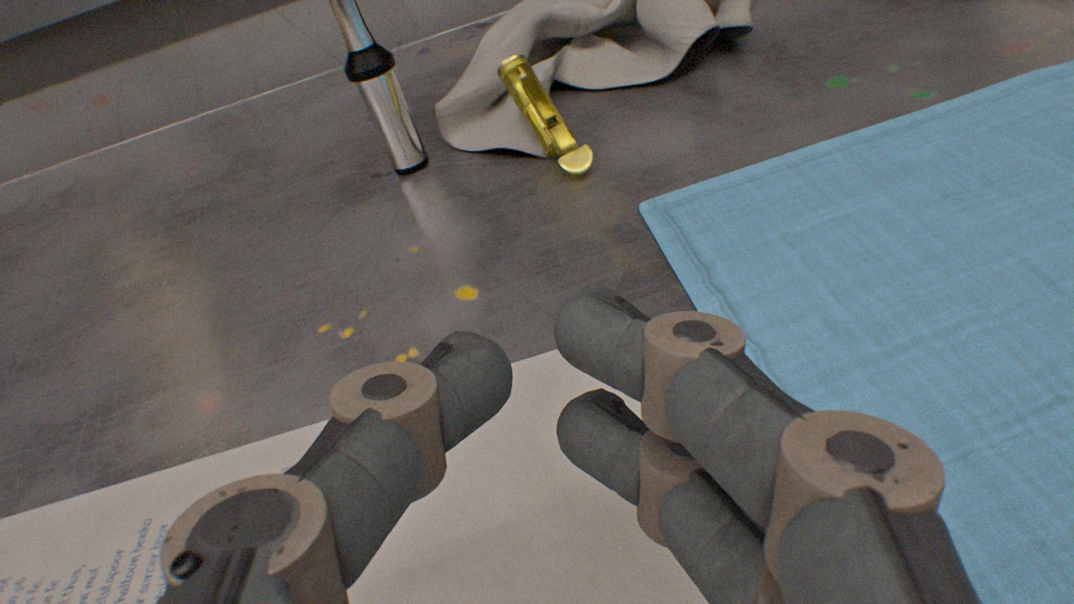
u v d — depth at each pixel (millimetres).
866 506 54
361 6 494
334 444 80
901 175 234
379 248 289
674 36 335
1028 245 192
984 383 160
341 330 249
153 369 261
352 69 302
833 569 51
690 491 86
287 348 249
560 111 351
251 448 211
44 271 363
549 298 233
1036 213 201
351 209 325
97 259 357
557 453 179
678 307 212
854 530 52
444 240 280
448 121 345
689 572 83
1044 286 179
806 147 262
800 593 52
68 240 389
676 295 217
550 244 258
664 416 85
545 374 203
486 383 101
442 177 326
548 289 237
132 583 181
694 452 77
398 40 514
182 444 222
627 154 298
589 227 260
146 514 200
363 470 78
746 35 368
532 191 293
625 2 365
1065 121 233
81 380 268
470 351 102
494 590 153
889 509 54
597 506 164
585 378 198
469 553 162
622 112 332
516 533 163
